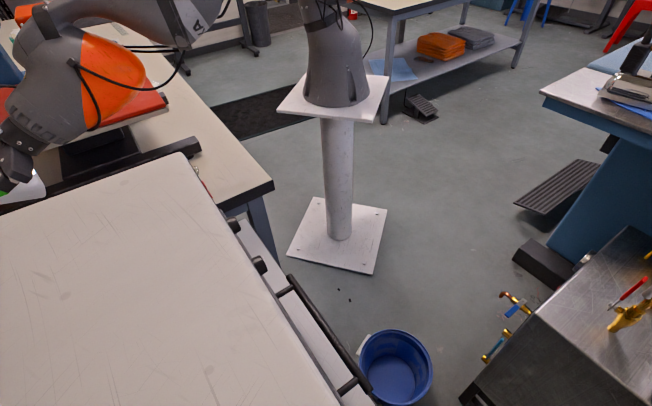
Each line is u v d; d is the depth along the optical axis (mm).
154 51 590
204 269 336
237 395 251
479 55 2694
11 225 394
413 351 1164
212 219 386
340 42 969
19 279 337
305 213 1806
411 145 2241
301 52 3576
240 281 323
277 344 277
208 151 898
